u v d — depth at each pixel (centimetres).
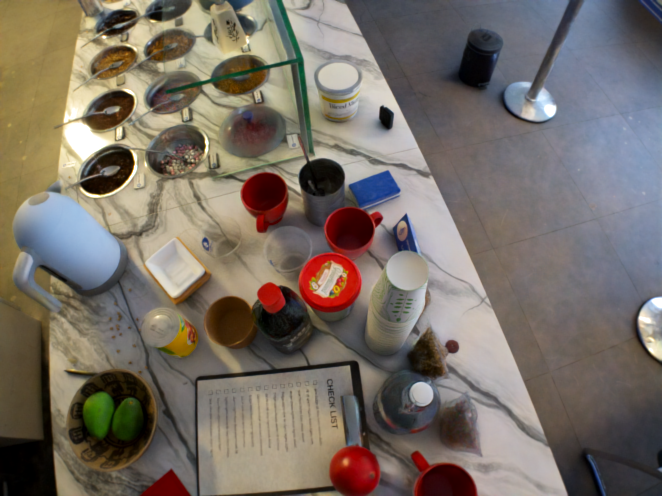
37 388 159.5
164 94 114.4
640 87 233.9
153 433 64.5
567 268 181.2
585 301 173.9
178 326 70.9
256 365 77.5
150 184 97.1
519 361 163.7
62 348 79.4
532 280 179.2
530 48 249.2
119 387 71.4
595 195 198.3
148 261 82.7
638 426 148.9
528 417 71.6
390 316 55.9
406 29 258.4
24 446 151.1
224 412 73.3
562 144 213.2
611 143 213.3
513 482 66.7
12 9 303.8
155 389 75.7
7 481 130.4
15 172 217.2
